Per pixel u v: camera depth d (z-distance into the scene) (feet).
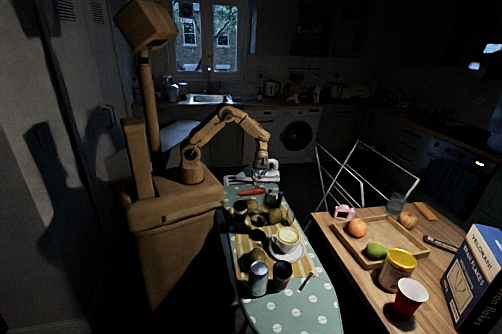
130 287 6.006
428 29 9.183
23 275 4.172
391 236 3.608
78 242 4.825
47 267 4.193
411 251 3.367
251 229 3.779
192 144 3.506
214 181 3.872
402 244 3.475
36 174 3.691
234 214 3.777
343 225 3.735
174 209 3.527
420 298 2.494
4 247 3.866
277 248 3.427
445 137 7.752
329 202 9.493
